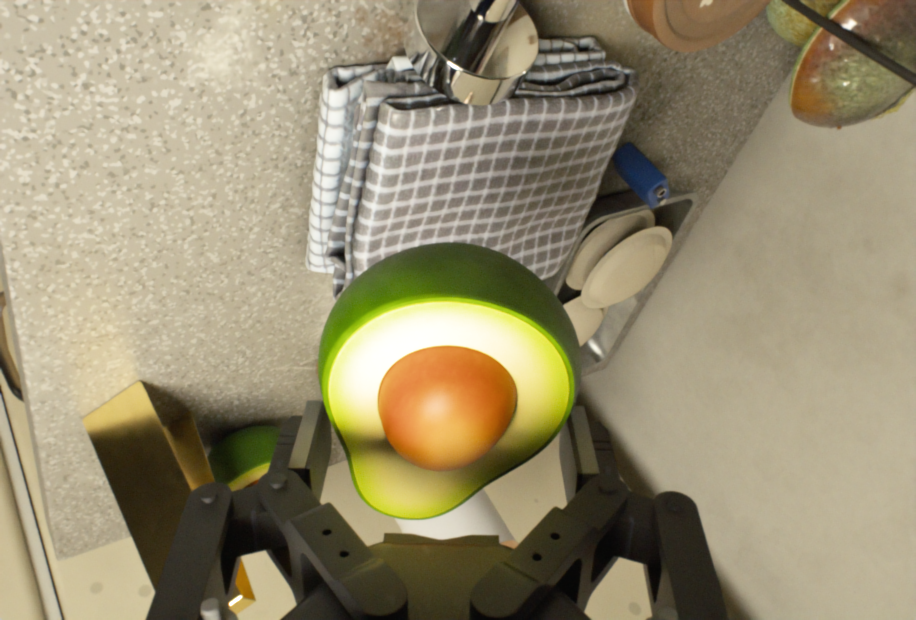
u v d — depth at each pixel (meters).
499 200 0.449
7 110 0.338
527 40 0.395
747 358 0.779
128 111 0.367
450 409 0.229
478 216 0.453
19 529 0.657
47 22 0.320
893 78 0.489
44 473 0.526
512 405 0.242
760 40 0.594
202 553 0.205
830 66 0.484
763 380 0.769
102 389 0.496
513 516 0.785
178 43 0.356
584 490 0.228
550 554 0.199
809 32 0.529
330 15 0.386
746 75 0.618
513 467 0.269
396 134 0.381
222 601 0.212
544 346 0.232
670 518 0.218
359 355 0.237
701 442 0.852
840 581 0.744
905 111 0.608
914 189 0.615
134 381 0.506
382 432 0.260
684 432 0.870
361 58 0.415
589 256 0.651
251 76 0.388
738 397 0.798
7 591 0.619
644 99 0.571
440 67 0.375
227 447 0.577
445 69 0.375
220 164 0.417
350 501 0.749
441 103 0.394
